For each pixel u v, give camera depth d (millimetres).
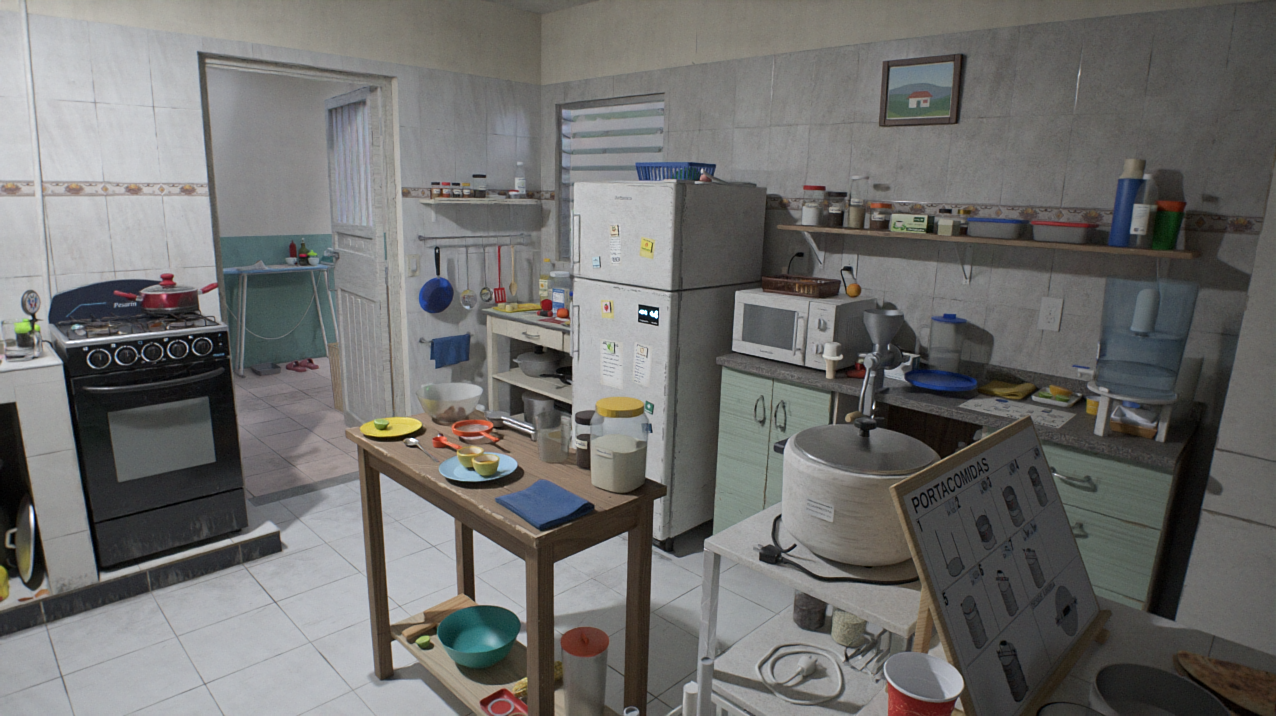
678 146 3471
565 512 1525
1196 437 2175
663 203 2694
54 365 2294
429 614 2230
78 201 2672
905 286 2777
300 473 3788
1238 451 1790
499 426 2087
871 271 2867
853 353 2703
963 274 2614
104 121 2685
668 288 2739
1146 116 2148
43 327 2660
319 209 6150
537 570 1492
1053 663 881
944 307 2681
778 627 1396
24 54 2455
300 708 2064
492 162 3979
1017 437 1003
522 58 3995
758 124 3137
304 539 3077
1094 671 905
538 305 4121
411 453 1876
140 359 2509
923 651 822
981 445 929
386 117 3559
